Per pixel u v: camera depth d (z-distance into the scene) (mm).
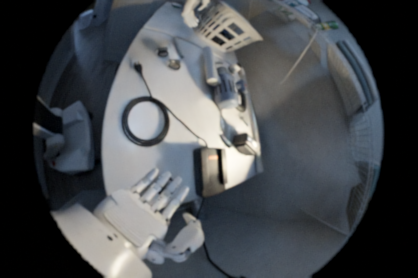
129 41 698
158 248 55
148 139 260
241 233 549
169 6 401
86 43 459
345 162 271
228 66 609
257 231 524
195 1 152
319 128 458
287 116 646
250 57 859
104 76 818
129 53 242
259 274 144
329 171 368
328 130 402
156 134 280
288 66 594
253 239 448
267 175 739
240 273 185
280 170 664
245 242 438
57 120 163
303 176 519
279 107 693
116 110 215
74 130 414
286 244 284
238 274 181
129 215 69
